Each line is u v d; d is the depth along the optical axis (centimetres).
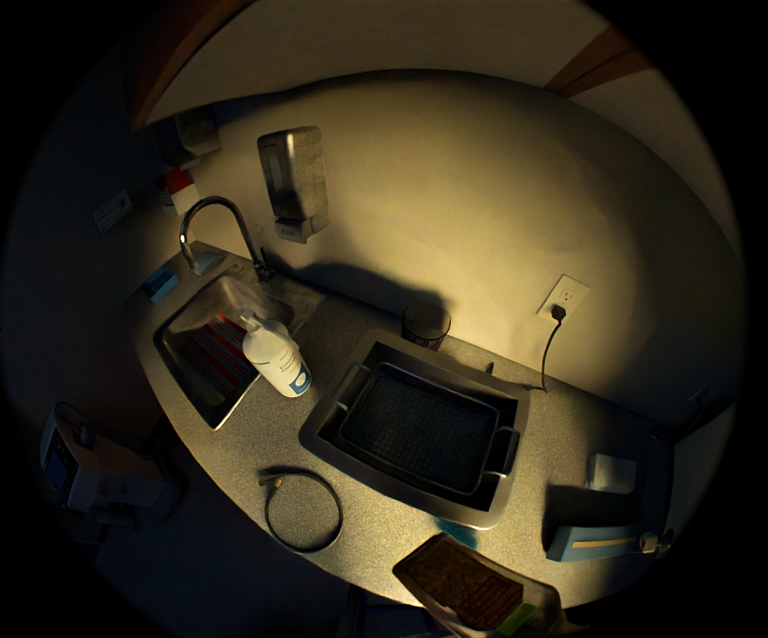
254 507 28.9
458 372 28.1
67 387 33.2
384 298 59.5
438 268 44.1
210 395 51.4
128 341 76.9
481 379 27.2
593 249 23.3
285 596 46.8
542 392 43.5
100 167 30.0
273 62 11.4
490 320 46.2
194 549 53.7
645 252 16.2
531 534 22.1
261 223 62.2
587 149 14.6
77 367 41.9
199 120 32.3
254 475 33.5
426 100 21.9
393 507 30.8
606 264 22.9
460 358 51.6
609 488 20.7
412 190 34.7
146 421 91.7
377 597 51.6
